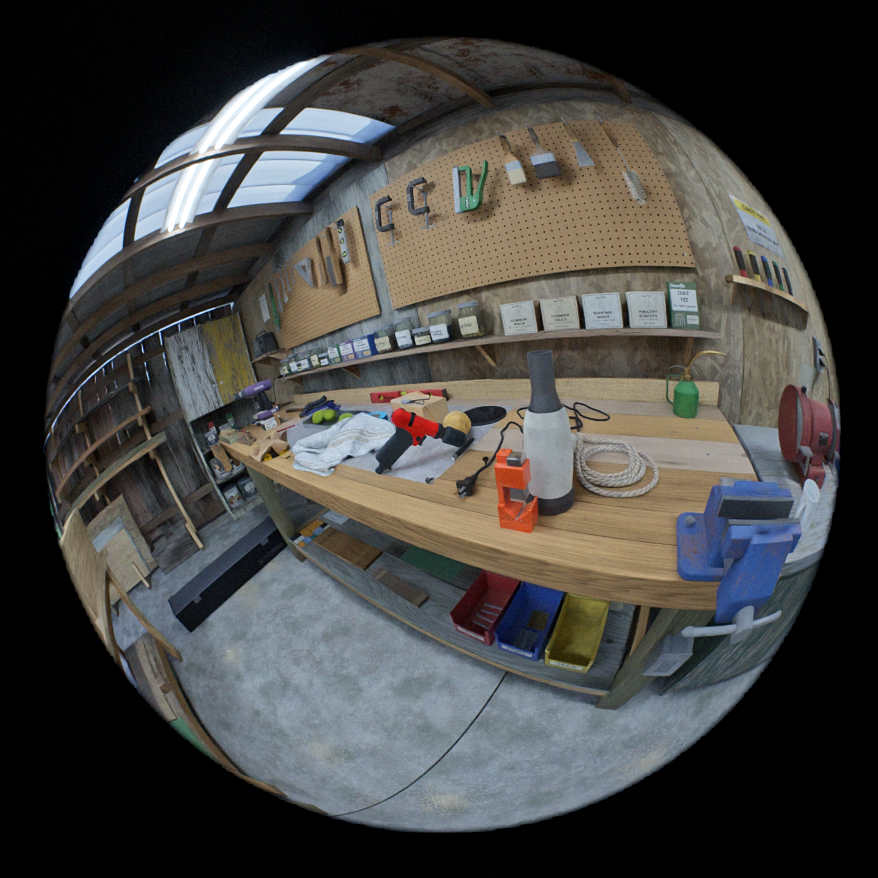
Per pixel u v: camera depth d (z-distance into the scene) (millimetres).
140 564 1336
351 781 353
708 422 528
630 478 439
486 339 883
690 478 387
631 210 526
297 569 1578
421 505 525
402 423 627
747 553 126
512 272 837
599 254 657
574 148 495
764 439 442
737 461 364
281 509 1531
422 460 698
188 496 2045
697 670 346
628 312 661
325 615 1226
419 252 981
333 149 673
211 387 2017
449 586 1077
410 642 1044
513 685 772
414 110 593
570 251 702
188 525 1731
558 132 479
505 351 1004
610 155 445
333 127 584
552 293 817
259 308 1921
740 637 90
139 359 1505
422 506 522
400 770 450
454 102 542
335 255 1155
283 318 1713
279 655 972
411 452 755
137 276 733
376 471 664
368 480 658
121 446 1398
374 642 1060
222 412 2345
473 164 695
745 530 137
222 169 495
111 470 1156
